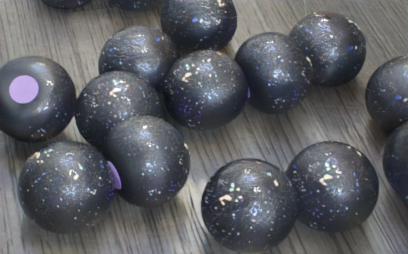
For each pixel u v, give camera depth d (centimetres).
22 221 71.3
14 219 71.5
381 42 89.8
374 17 92.9
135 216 72.0
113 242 70.0
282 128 80.1
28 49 87.5
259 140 78.9
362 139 79.3
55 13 91.9
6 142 77.9
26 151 77.1
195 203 73.2
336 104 82.7
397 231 71.6
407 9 94.1
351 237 71.0
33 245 69.6
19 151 77.1
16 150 77.2
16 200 73.0
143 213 72.3
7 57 86.5
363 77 85.7
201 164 76.5
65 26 90.4
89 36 89.3
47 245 69.6
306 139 79.1
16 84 74.3
